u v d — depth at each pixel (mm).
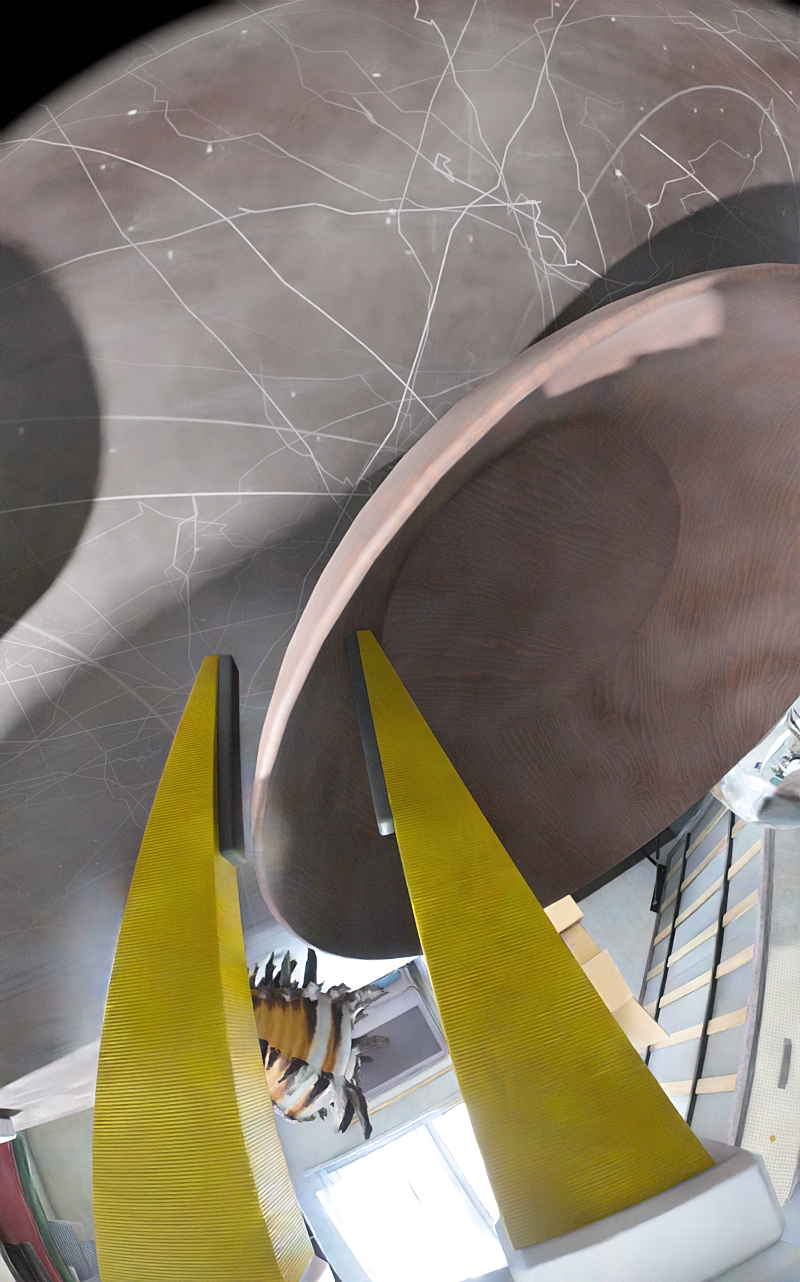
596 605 148
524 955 51
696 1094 1582
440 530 100
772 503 127
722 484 126
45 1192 925
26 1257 407
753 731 177
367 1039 171
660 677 179
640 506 127
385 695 69
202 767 59
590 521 121
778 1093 1293
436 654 125
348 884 108
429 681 130
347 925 103
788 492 121
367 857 118
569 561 128
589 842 181
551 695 170
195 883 51
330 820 102
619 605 154
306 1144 2282
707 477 124
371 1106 2391
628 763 186
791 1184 1098
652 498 127
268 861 63
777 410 95
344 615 79
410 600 108
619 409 96
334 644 81
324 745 95
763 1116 1247
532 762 175
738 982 1678
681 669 177
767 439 106
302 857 86
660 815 186
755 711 175
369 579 84
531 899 55
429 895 54
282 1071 143
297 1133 2315
